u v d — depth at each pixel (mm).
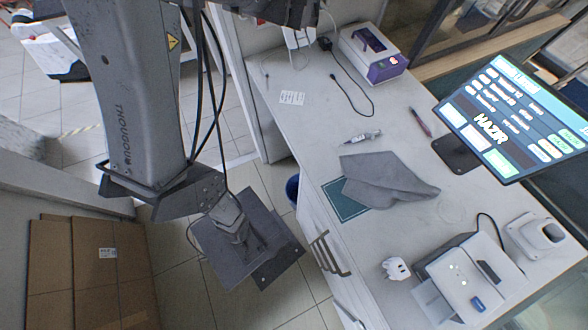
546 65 1477
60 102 1921
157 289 1305
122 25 132
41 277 819
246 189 696
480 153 508
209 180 280
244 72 857
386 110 700
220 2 215
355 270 527
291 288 1308
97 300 961
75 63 1869
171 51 165
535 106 423
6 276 737
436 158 625
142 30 140
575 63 2150
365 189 582
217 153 1706
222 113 1878
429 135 651
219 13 644
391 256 512
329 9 799
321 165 615
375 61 703
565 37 2317
